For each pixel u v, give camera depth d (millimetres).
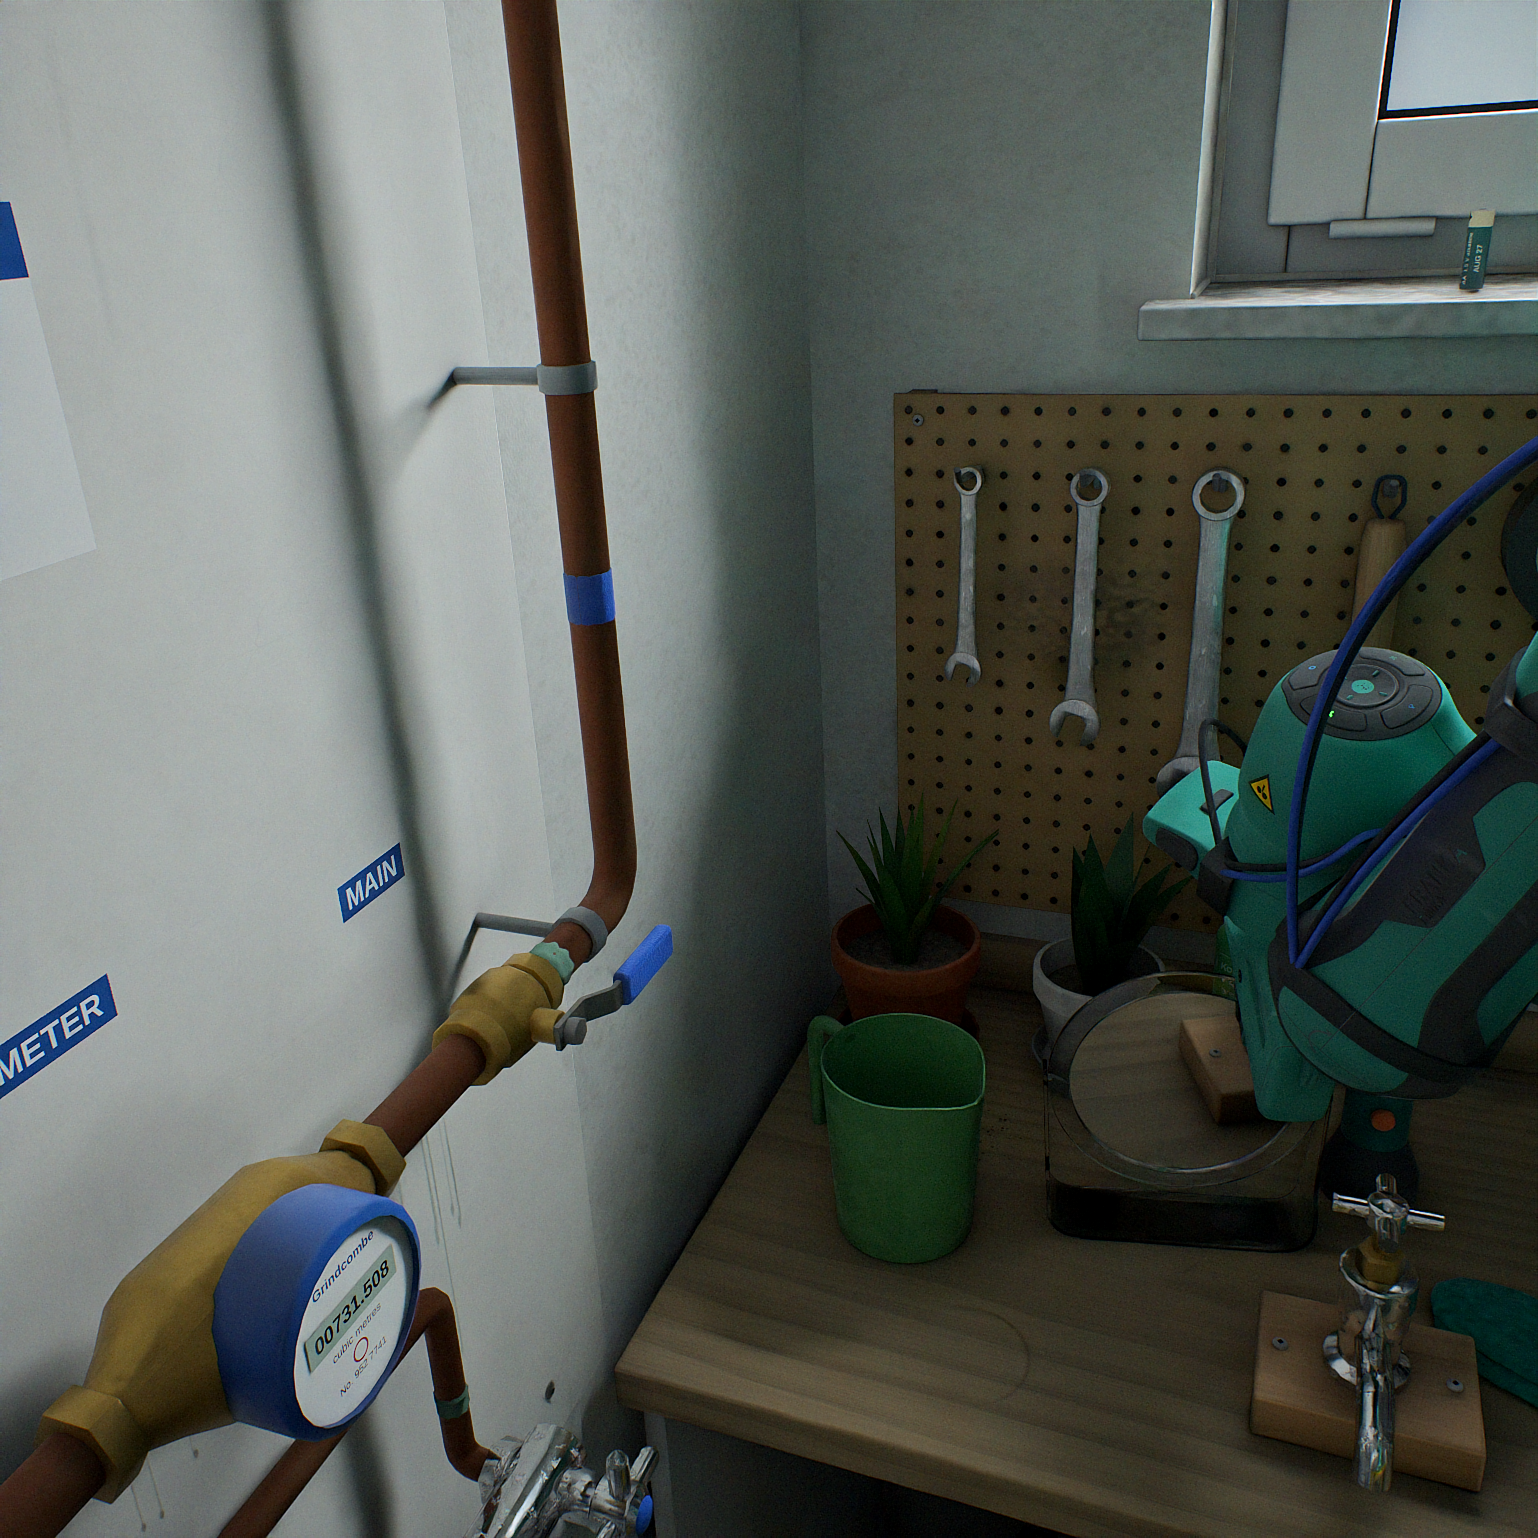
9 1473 478
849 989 1167
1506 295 938
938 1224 968
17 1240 470
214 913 540
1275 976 680
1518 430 970
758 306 1033
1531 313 917
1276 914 781
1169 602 1097
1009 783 1203
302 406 558
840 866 1322
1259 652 1087
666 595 933
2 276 429
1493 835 550
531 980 633
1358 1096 987
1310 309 960
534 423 756
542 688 792
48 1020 472
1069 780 1183
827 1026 1025
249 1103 569
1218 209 1105
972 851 1140
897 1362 905
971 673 1125
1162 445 1054
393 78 592
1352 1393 832
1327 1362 847
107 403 470
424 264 623
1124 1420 857
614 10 795
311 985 598
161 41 478
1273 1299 900
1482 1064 635
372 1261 480
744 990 1148
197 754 523
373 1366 487
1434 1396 828
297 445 557
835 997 1293
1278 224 1082
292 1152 598
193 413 505
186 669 514
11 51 426
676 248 897
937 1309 944
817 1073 1055
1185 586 1088
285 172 537
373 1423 676
